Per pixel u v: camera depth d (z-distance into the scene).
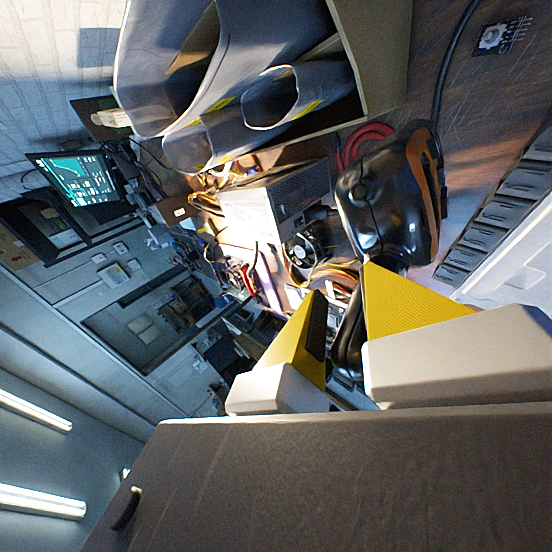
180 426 0.051
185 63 0.260
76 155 0.906
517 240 0.204
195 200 0.742
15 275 2.297
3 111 0.580
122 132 0.657
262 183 0.292
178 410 4.191
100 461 2.628
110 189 1.206
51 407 2.562
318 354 0.061
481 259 0.236
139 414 3.676
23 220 1.998
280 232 0.302
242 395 0.056
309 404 0.051
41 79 0.509
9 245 1.656
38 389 2.586
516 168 0.180
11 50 0.401
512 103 0.185
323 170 0.349
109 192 1.227
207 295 6.254
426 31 0.195
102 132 0.625
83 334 2.825
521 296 0.227
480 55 0.180
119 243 2.831
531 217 0.190
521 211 0.193
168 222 0.724
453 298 0.282
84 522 1.947
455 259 0.254
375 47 0.171
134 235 2.954
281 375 0.050
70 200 1.153
